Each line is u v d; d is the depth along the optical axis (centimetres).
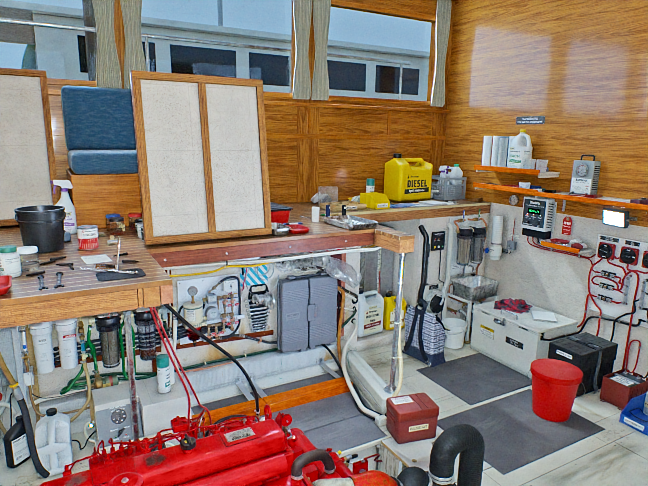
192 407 295.9
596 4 323.0
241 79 249.3
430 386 326.1
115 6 306.6
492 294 398.7
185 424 208.0
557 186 359.8
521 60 376.7
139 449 200.7
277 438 195.0
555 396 281.8
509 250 403.0
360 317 377.9
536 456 255.5
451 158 450.9
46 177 282.5
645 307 312.3
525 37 371.8
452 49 437.6
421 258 390.5
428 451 258.7
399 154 404.1
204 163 242.8
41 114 280.0
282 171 383.1
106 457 183.5
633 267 316.5
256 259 259.8
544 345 336.1
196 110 240.6
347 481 182.9
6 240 242.3
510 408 300.6
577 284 353.0
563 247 340.6
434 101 436.1
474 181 429.2
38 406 272.6
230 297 316.4
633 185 313.1
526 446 263.7
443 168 428.7
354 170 414.7
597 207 334.9
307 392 306.0
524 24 371.5
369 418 286.7
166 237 236.2
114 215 266.3
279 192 385.4
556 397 281.8
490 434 273.9
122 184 276.7
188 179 240.7
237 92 250.0
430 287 399.5
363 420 284.6
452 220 397.0
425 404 268.0
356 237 282.6
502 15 388.1
